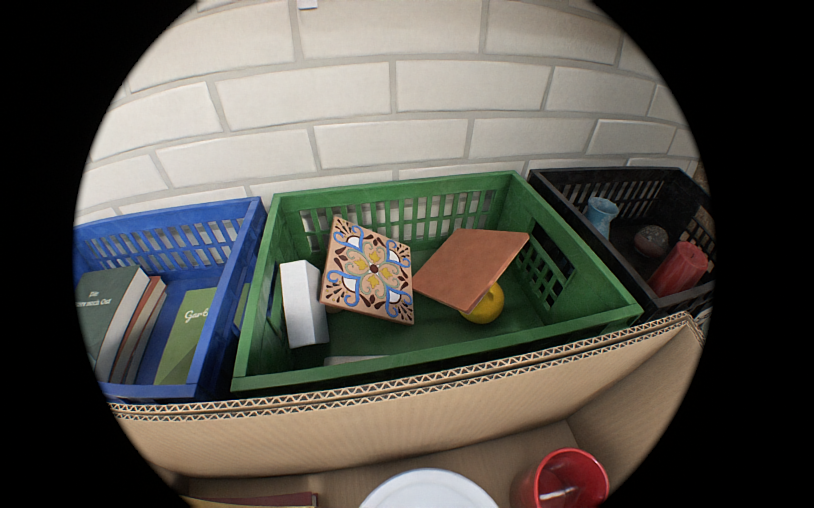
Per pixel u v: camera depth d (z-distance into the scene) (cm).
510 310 45.0
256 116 37.5
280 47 32.3
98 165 36.3
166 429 14.4
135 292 39.9
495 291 39.2
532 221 42.9
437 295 40.9
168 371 34.8
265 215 43.3
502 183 47.4
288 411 14.4
